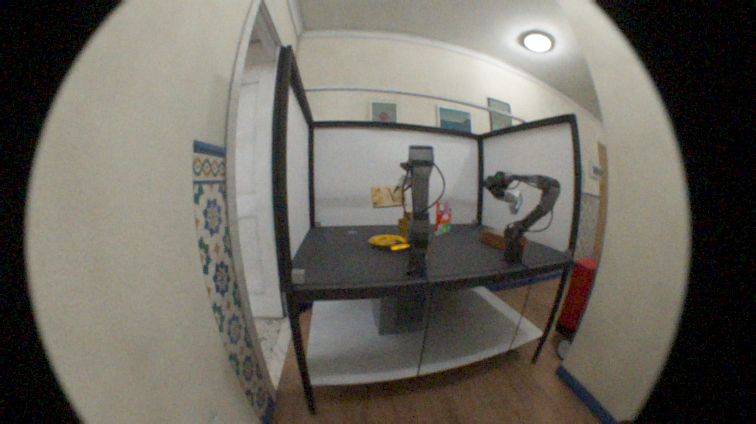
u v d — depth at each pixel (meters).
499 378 0.984
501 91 1.667
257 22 0.744
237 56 0.563
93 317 0.141
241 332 0.737
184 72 0.330
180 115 0.373
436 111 1.695
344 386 1.081
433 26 1.269
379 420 0.841
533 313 1.578
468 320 1.301
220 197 0.644
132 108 0.208
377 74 1.591
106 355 0.144
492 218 1.651
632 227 0.444
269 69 1.320
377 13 1.173
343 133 1.580
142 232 0.298
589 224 2.118
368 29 1.414
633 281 0.418
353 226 1.693
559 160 0.891
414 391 1.019
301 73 1.539
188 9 0.210
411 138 1.636
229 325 0.651
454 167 1.719
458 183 1.751
